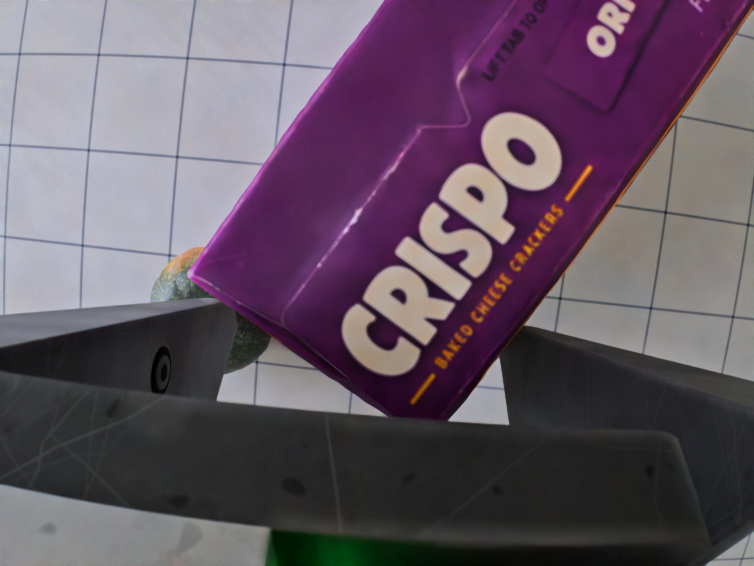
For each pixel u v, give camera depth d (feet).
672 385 0.192
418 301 0.349
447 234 0.343
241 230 0.345
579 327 1.059
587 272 1.045
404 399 0.357
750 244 1.035
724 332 1.057
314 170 0.340
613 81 0.332
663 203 1.028
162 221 1.042
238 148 1.024
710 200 1.026
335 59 1.003
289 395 1.081
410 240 0.344
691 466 0.173
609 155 0.338
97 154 1.027
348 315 0.349
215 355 0.380
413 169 0.338
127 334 0.226
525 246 0.345
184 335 0.306
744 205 1.026
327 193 0.343
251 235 0.345
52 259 1.053
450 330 0.352
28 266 1.056
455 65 0.332
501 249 0.345
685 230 1.033
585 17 0.326
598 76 0.331
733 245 1.036
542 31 0.327
